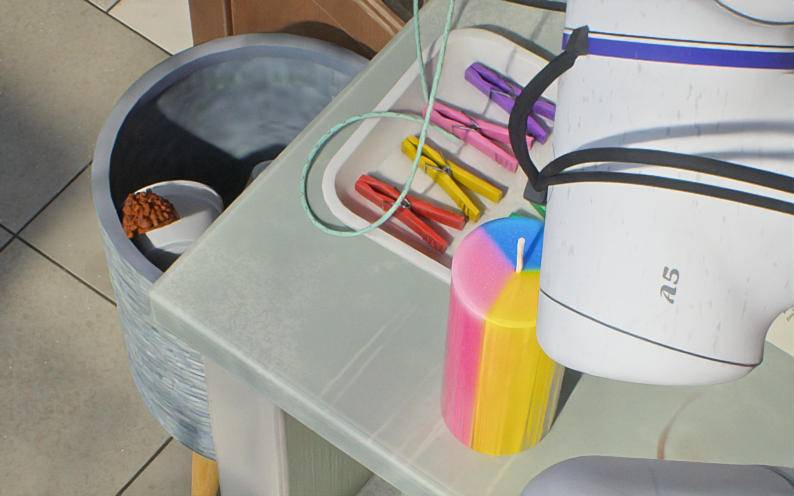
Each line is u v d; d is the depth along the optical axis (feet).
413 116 4.097
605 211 2.600
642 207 2.576
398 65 4.183
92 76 7.410
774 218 2.571
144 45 7.489
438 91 4.134
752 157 2.563
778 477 0.901
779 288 2.645
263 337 3.850
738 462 3.749
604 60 2.571
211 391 4.353
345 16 5.819
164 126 5.838
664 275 2.589
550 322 2.704
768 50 2.553
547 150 4.072
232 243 3.953
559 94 2.677
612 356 2.632
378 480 5.058
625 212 2.586
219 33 6.679
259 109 5.986
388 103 4.052
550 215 2.702
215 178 6.228
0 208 7.111
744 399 3.816
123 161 5.695
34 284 6.961
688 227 2.576
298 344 3.845
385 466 3.762
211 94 5.855
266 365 3.820
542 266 2.738
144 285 5.358
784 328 3.892
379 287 3.914
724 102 2.543
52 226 7.080
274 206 3.999
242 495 4.745
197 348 3.932
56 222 7.089
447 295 3.910
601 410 3.794
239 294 3.896
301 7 6.092
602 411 3.793
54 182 7.173
